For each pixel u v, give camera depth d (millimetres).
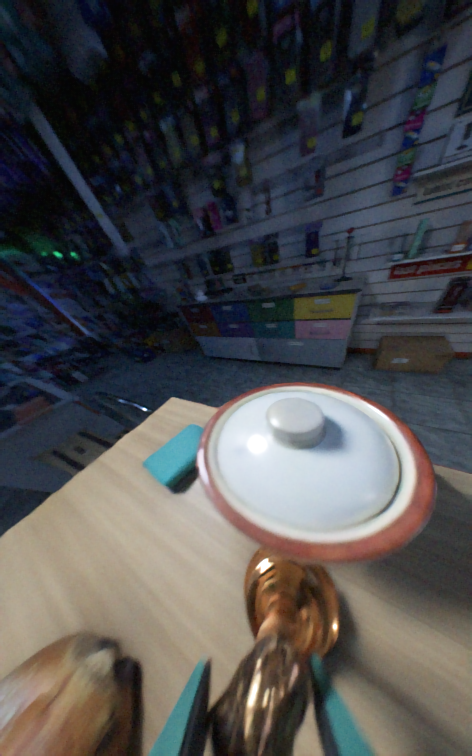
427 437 1002
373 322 1525
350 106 763
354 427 99
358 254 1128
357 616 130
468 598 127
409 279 1224
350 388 1425
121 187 1326
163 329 2348
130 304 2709
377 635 122
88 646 130
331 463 85
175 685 121
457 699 102
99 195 1479
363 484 80
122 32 842
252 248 1341
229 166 1135
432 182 891
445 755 92
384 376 1465
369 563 149
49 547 202
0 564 197
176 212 1354
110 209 1487
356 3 602
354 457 86
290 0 633
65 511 232
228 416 144
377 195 993
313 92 835
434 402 1178
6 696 106
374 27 613
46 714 99
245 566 161
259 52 734
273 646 56
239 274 1657
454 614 123
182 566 169
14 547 209
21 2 670
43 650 127
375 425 105
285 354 1687
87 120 1157
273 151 1018
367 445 91
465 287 1019
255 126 975
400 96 765
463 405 1121
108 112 1052
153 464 229
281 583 116
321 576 142
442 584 134
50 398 1070
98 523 213
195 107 931
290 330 1452
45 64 803
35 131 1217
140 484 244
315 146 877
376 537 69
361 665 115
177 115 949
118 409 707
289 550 70
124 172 1272
